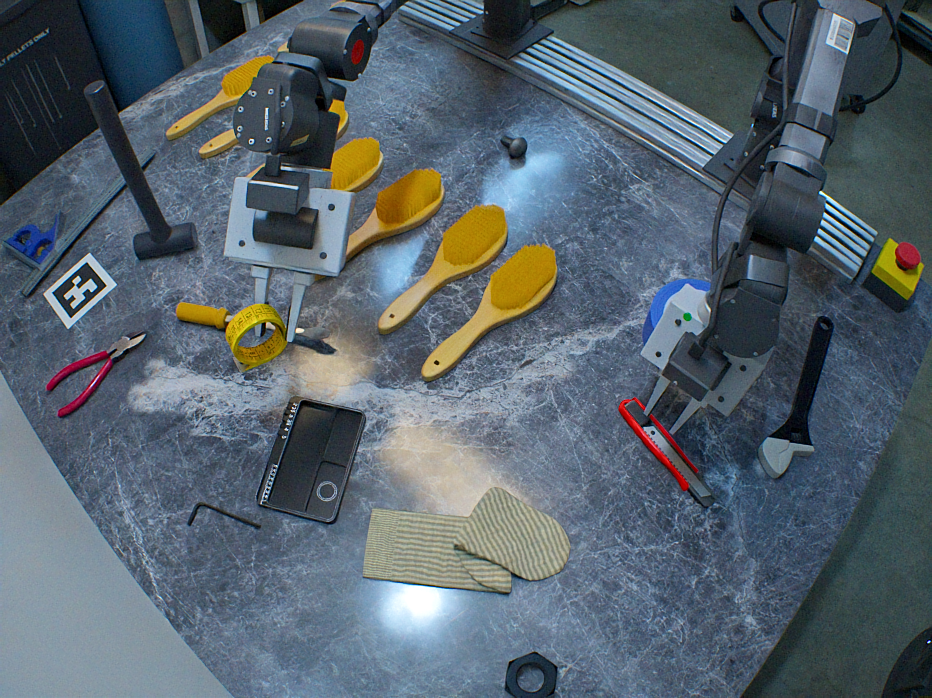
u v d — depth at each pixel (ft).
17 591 1.057
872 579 4.386
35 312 2.649
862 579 4.392
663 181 3.024
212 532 2.194
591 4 8.039
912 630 4.148
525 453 2.358
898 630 4.161
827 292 2.728
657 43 7.607
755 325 1.667
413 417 2.423
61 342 2.570
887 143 6.916
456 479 2.310
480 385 2.489
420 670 1.985
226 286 2.706
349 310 2.647
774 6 6.917
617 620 2.065
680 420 2.239
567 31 7.656
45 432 2.359
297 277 1.974
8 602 0.976
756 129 2.680
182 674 1.645
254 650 1.997
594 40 7.570
